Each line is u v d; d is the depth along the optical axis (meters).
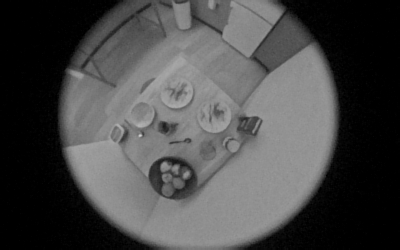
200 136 0.535
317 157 0.158
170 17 1.448
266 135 0.430
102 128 1.279
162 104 0.549
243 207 0.232
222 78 0.869
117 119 1.291
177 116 0.544
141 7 1.370
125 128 0.515
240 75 1.343
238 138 0.534
